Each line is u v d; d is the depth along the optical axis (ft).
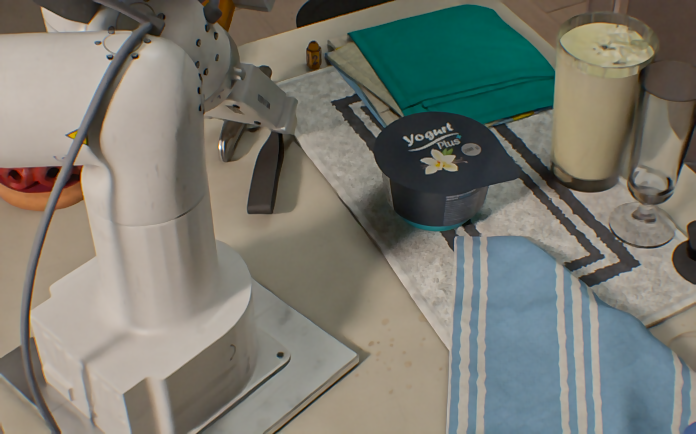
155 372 2.505
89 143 2.222
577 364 2.819
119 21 2.723
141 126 2.213
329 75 3.745
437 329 2.939
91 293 2.679
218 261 2.747
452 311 2.963
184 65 2.248
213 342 2.568
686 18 5.993
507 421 2.737
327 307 3.018
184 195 2.367
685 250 3.112
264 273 3.111
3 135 2.199
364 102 3.632
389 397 2.800
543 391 2.798
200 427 2.680
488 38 3.796
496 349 2.882
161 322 2.567
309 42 3.910
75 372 2.603
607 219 3.234
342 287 3.071
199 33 2.757
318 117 3.584
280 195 3.341
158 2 2.714
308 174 3.409
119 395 2.477
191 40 2.734
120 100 2.188
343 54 3.777
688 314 2.992
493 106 3.571
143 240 2.399
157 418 2.593
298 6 8.401
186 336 2.579
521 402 2.779
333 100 3.647
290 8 8.382
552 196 3.307
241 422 2.710
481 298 3.010
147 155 2.252
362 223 3.234
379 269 3.119
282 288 3.070
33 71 2.184
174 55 2.239
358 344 2.925
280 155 3.420
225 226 3.247
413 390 2.815
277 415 2.724
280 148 3.434
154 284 2.486
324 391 2.815
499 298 3.002
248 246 3.188
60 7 2.733
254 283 3.040
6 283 3.090
